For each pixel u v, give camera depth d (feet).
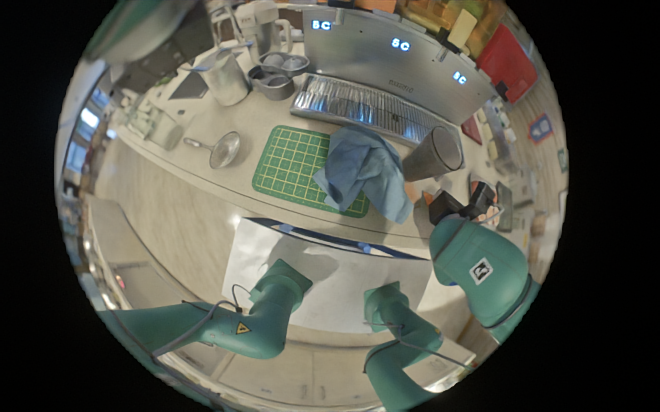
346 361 1.566
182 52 0.198
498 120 0.934
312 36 0.927
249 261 1.205
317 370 1.234
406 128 1.184
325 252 1.243
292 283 0.944
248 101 1.307
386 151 0.911
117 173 4.233
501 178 1.008
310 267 1.197
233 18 1.247
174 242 3.375
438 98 1.028
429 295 2.736
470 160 1.101
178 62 0.222
